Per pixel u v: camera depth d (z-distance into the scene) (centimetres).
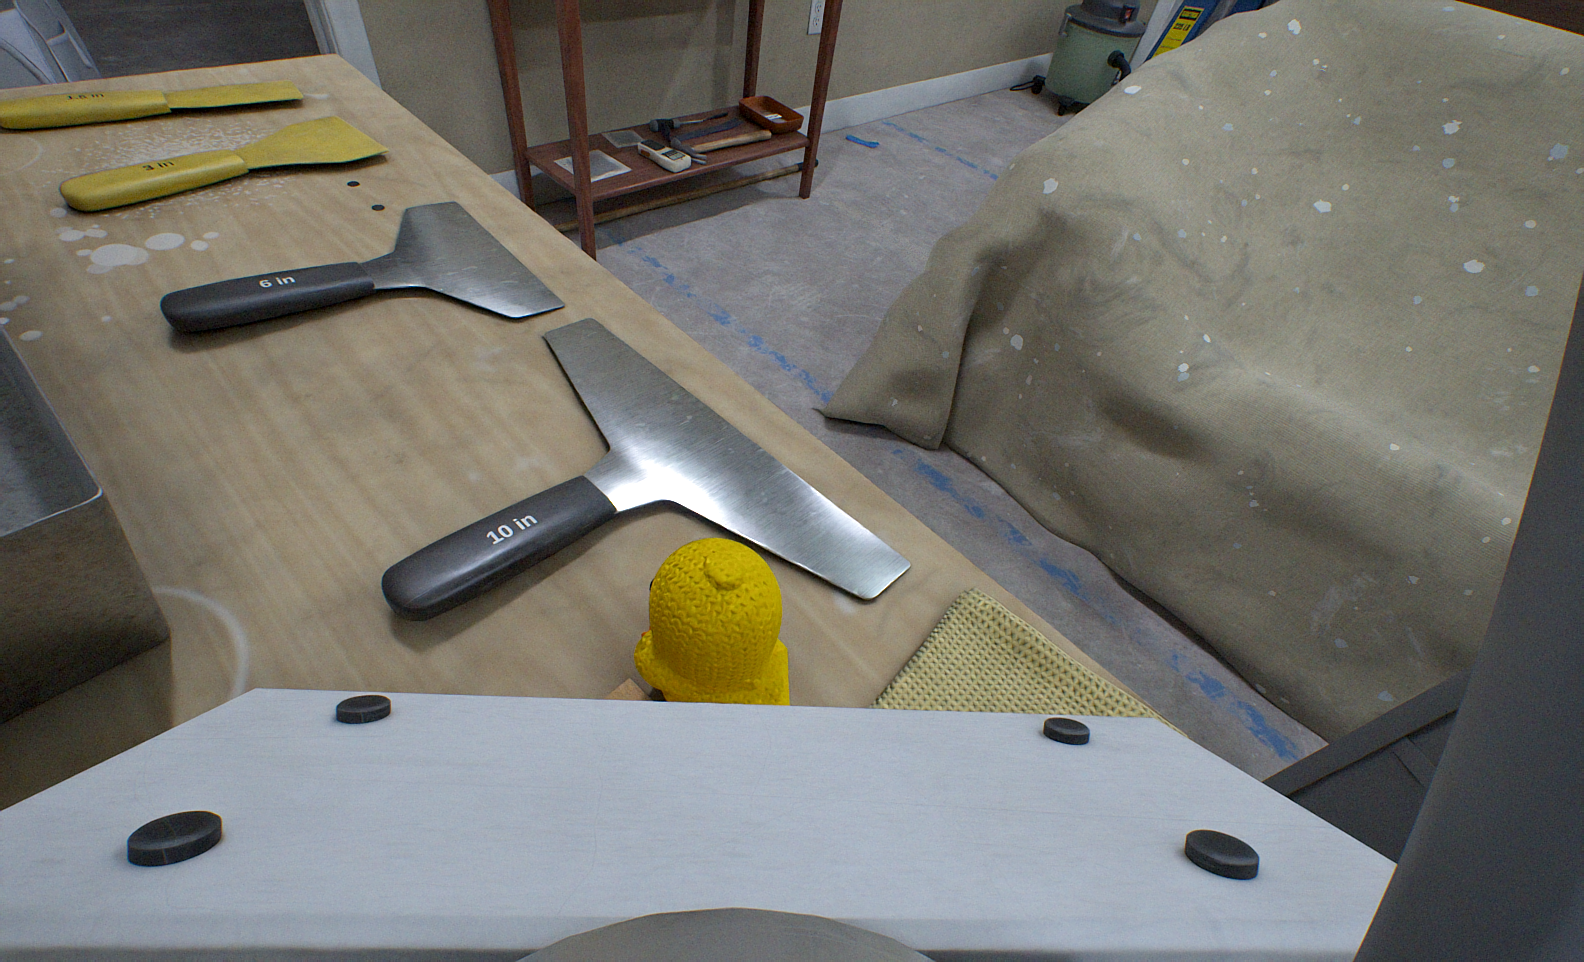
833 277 204.3
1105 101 122.7
